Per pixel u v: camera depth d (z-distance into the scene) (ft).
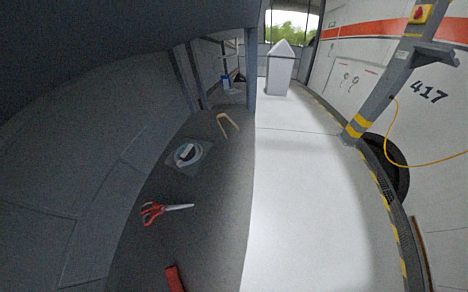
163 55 0.949
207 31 0.636
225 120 1.492
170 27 0.361
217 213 0.660
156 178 0.911
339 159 1.716
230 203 0.707
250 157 0.986
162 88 1.125
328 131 2.414
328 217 1.039
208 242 0.510
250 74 1.089
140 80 0.763
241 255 0.435
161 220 0.611
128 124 0.741
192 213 0.665
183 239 0.519
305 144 2.211
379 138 1.258
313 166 1.771
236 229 0.567
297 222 1.155
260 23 0.532
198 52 1.750
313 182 1.544
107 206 0.454
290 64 3.058
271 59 3.141
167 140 1.388
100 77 0.350
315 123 2.739
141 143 0.931
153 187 0.835
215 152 1.083
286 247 0.934
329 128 2.501
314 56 4.043
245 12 0.347
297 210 1.287
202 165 0.983
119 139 0.653
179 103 1.562
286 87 3.939
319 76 4.193
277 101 3.998
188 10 0.247
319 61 3.793
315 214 1.152
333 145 2.028
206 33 0.688
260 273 0.734
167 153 1.158
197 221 0.620
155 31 0.331
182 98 1.623
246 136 1.199
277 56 2.957
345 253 0.528
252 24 0.554
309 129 2.570
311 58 4.257
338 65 2.522
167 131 1.371
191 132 1.394
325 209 1.147
